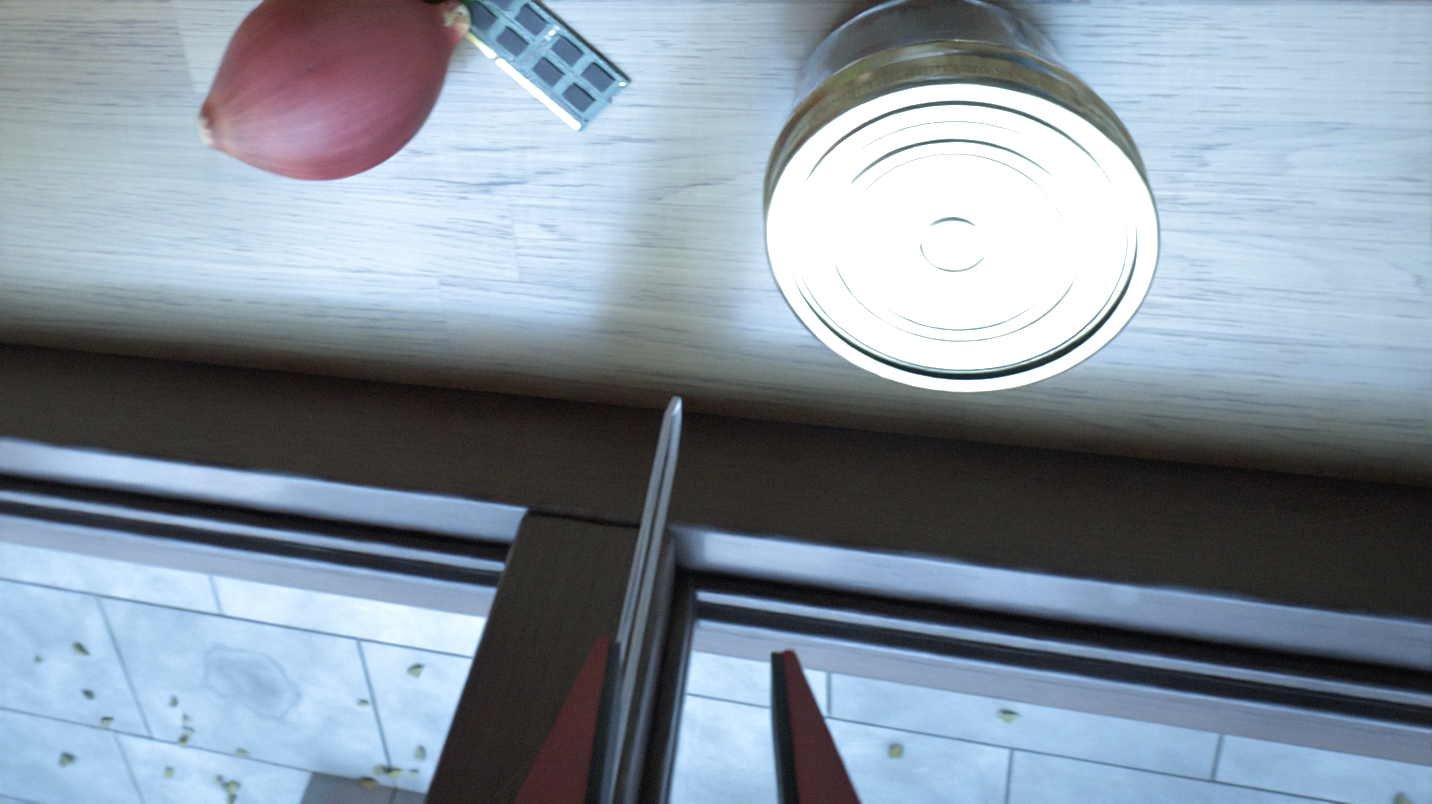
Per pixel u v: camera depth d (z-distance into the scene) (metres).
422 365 0.435
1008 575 0.338
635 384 0.413
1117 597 0.332
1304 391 0.347
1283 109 0.312
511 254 0.401
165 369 0.466
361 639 1.900
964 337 0.275
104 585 2.015
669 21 0.346
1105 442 0.373
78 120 0.424
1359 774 1.488
